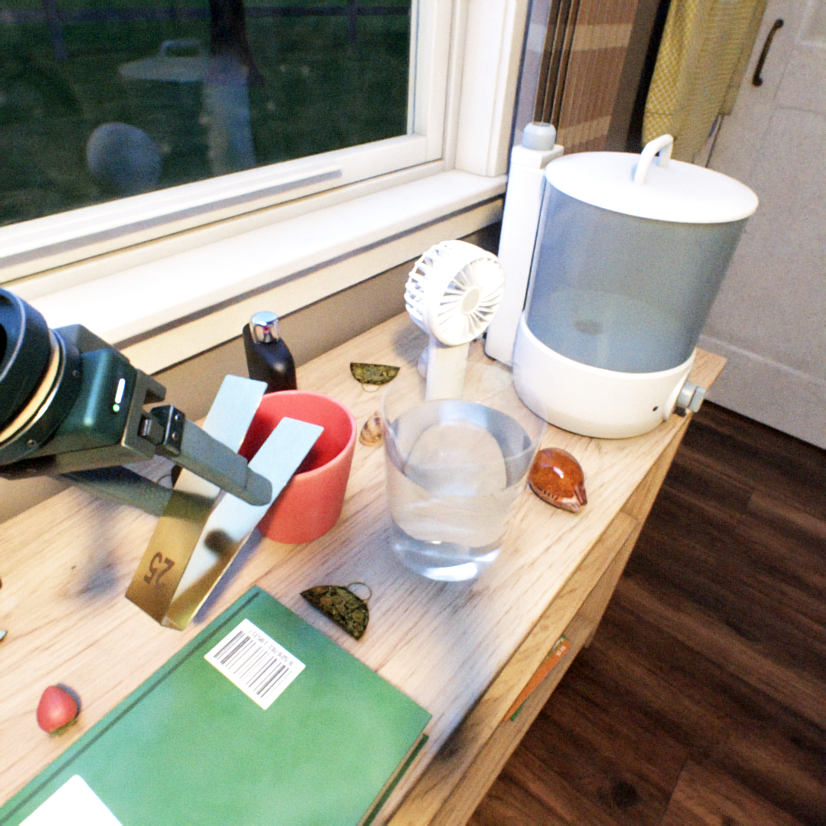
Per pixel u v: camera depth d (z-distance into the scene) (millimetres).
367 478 554
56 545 472
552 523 522
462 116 828
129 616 426
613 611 1271
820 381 1666
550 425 634
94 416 232
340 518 513
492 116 802
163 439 267
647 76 1148
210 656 371
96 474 316
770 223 1565
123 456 256
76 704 362
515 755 1025
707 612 1281
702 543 1439
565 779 998
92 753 322
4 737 356
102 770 316
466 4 746
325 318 714
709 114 1209
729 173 1572
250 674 363
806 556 1423
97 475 317
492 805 961
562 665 1075
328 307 710
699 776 1012
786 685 1154
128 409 251
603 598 1097
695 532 1467
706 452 1719
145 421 261
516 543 502
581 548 502
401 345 747
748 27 1167
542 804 966
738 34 1140
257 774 319
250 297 593
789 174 1487
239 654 373
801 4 1317
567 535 512
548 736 1054
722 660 1191
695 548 1425
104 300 498
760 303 1674
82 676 389
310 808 308
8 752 349
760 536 1468
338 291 712
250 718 343
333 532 500
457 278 508
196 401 612
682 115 1049
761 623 1266
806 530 1493
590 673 1155
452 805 884
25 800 302
